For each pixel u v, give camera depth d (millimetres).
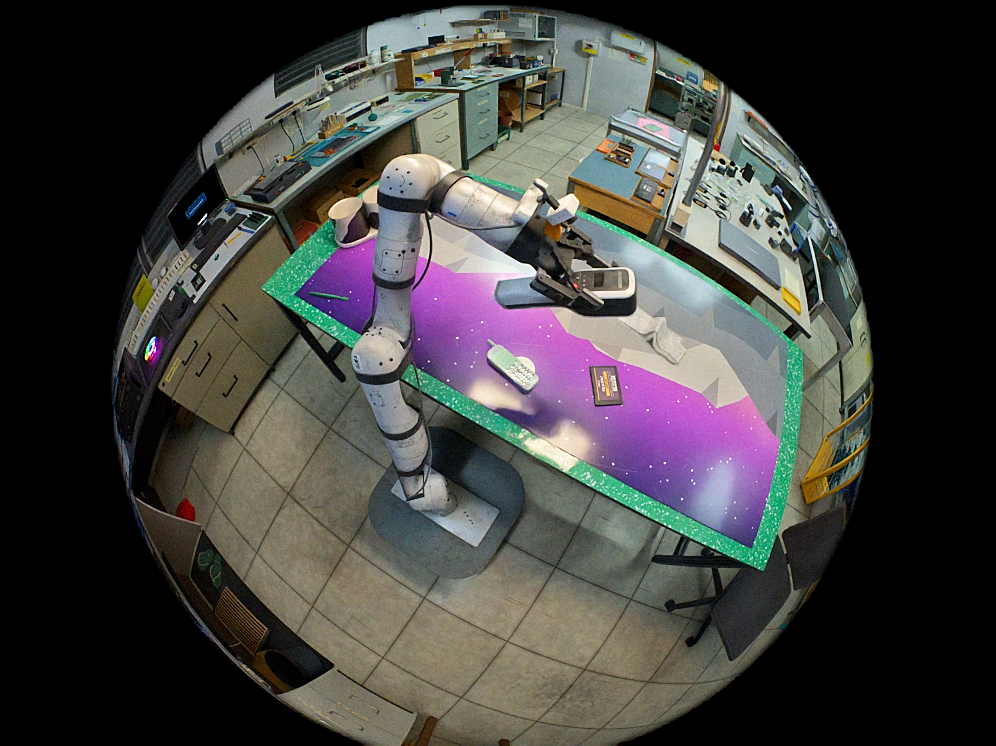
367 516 1378
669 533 1339
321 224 1894
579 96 2969
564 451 742
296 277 953
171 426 1496
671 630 1128
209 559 1173
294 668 940
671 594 1213
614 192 1070
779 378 816
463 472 1175
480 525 1092
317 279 941
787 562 850
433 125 1718
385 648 1122
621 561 1299
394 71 1631
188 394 1074
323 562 1277
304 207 1806
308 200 1839
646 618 1173
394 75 1671
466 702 1006
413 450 702
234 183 1244
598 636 1154
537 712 971
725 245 1022
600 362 827
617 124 1423
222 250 1056
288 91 1029
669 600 1188
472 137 2129
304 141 1454
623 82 2451
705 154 742
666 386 802
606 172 1132
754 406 778
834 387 1642
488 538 1083
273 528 1321
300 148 1389
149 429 1233
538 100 2792
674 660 1042
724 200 1227
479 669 1096
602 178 1109
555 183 2315
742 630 718
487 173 2360
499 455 1500
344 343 853
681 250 1596
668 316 890
